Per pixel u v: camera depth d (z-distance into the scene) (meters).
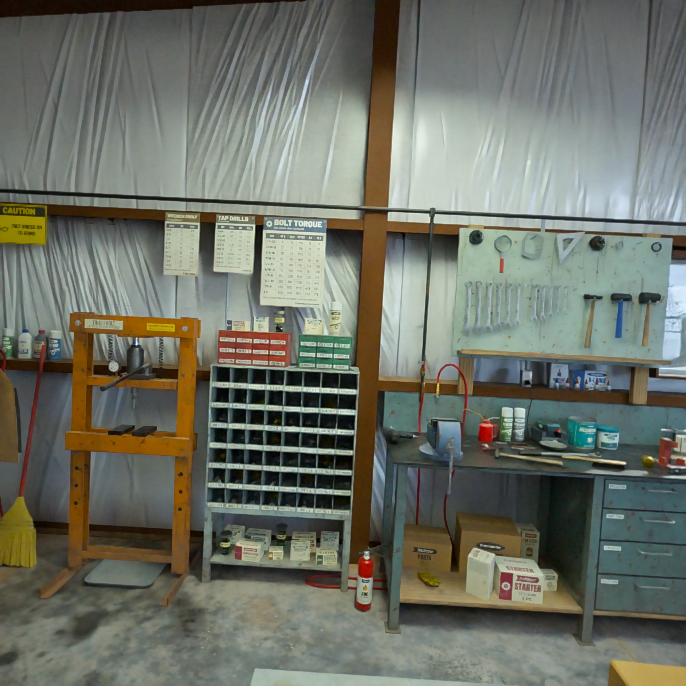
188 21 2.908
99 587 2.452
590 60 2.854
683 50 2.842
